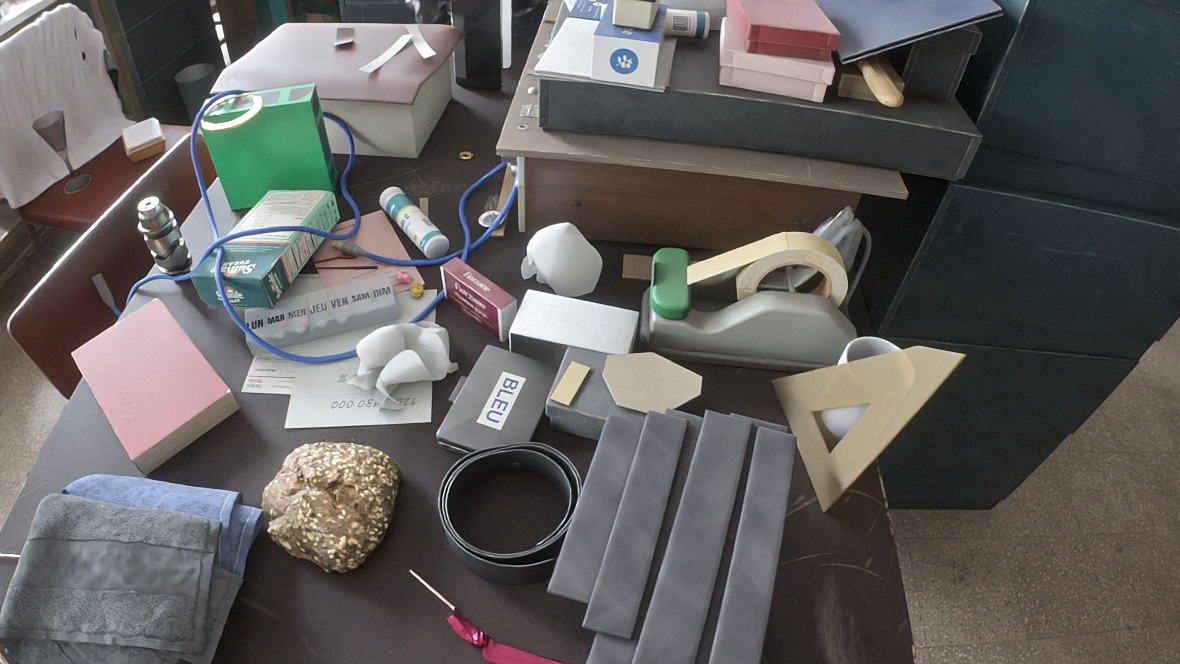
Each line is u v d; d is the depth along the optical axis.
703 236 0.740
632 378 0.581
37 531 0.395
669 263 0.649
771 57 0.594
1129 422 1.628
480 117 0.937
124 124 1.438
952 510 1.416
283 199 0.709
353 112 0.807
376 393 0.598
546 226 0.737
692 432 0.541
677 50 0.675
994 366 1.011
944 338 0.973
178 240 0.651
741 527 0.482
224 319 0.644
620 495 0.497
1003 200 0.769
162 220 0.616
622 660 0.413
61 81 1.258
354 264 0.710
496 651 0.453
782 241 0.597
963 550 1.348
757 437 0.538
